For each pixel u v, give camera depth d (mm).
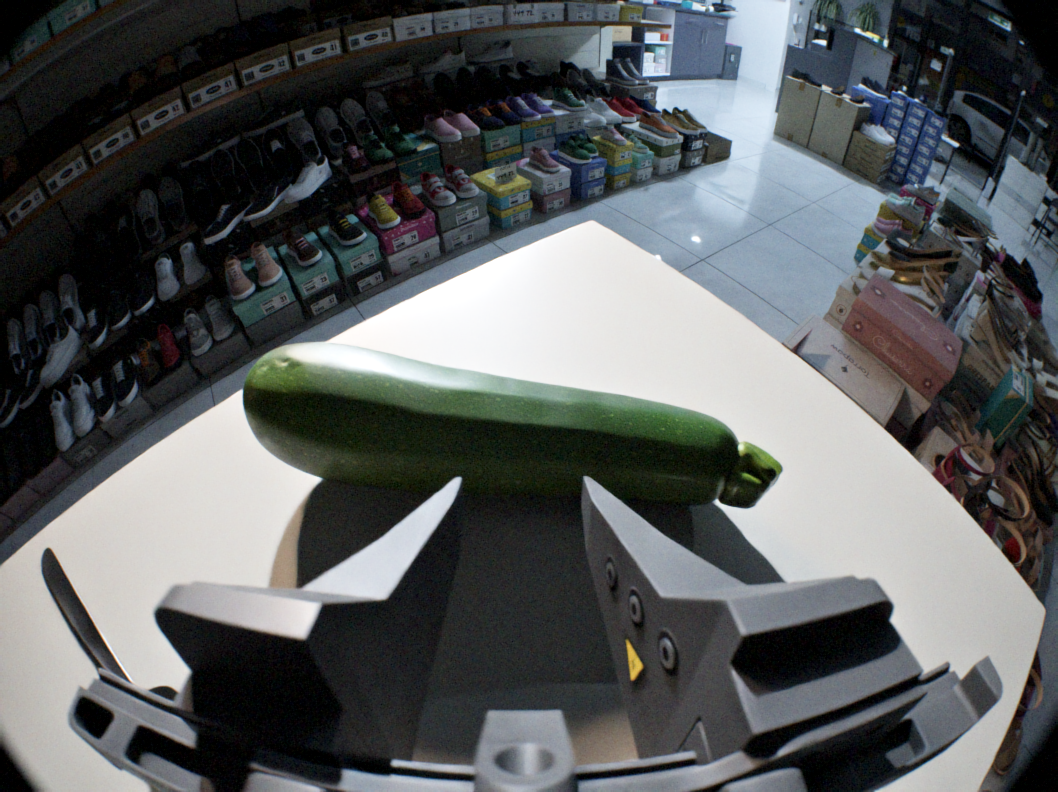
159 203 1423
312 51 1259
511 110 1836
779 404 188
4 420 927
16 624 109
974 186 3049
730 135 2699
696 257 1629
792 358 206
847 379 807
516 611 139
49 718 85
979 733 77
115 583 136
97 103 961
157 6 946
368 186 1594
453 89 1812
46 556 137
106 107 1009
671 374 201
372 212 1508
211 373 1327
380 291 1550
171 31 1121
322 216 1550
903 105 2049
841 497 156
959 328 1021
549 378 202
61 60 777
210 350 1271
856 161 2398
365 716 56
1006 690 83
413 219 1494
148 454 181
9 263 1143
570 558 151
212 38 1140
